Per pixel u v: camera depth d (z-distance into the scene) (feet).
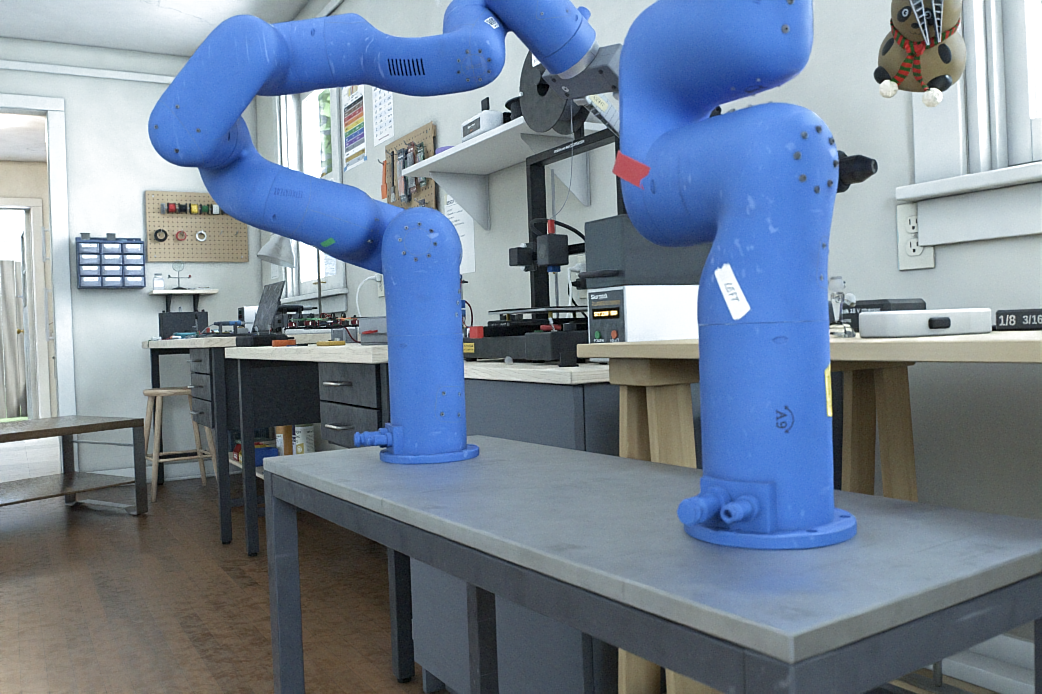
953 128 4.670
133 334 16.257
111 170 16.072
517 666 5.016
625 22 7.163
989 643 4.188
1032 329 3.432
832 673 1.507
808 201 2.012
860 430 4.811
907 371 4.685
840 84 5.363
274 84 3.434
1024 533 2.027
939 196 4.758
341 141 13.138
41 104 15.429
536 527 2.301
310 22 3.468
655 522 2.308
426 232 3.509
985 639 1.770
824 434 2.065
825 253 2.078
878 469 5.240
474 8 3.422
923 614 1.642
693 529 2.115
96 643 7.575
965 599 1.720
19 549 11.223
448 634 5.801
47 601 8.874
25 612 8.516
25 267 27.270
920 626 1.646
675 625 1.684
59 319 15.579
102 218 15.995
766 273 2.014
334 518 3.164
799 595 1.642
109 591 9.187
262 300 12.355
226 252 17.045
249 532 10.504
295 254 15.944
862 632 1.541
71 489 12.582
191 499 14.500
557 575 1.995
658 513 2.417
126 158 16.203
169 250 16.515
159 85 16.495
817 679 1.475
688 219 2.206
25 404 31.521
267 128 16.695
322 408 7.689
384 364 6.474
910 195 4.814
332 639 7.526
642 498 2.638
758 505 2.004
